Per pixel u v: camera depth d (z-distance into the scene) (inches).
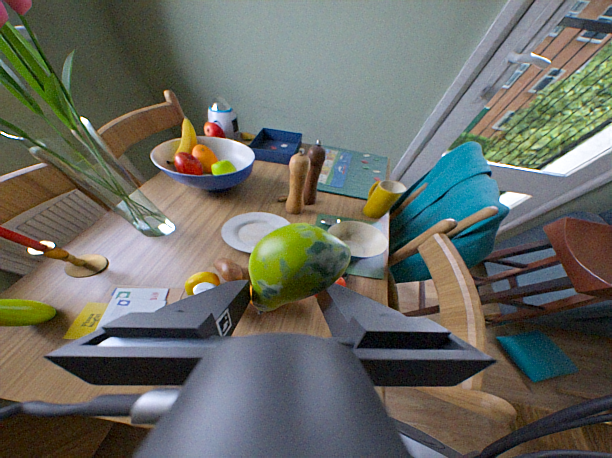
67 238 24.03
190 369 2.09
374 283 15.71
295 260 3.24
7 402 25.94
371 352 2.08
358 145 32.96
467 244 16.62
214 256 15.81
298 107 29.27
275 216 18.00
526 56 19.96
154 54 26.43
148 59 27.06
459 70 22.75
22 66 6.49
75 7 20.71
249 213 17.88
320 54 23.57
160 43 25.26
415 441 5.24
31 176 13.71
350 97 26.99
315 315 13.77
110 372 2.11
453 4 18.76
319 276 3.51
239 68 26.20
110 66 25.08
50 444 21.09
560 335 46.71
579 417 4.05
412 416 35.15
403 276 24.19
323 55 23.61
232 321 3.63
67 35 20.80
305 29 21.92
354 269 16.07
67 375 10.64
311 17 21.05
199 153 18.07
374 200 18.14
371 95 26.37
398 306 17.14
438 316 46.70
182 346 2.13
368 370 2.17
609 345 46.37
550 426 4.22
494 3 18.32
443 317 12.12
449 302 12.09
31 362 10.82
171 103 21.88
